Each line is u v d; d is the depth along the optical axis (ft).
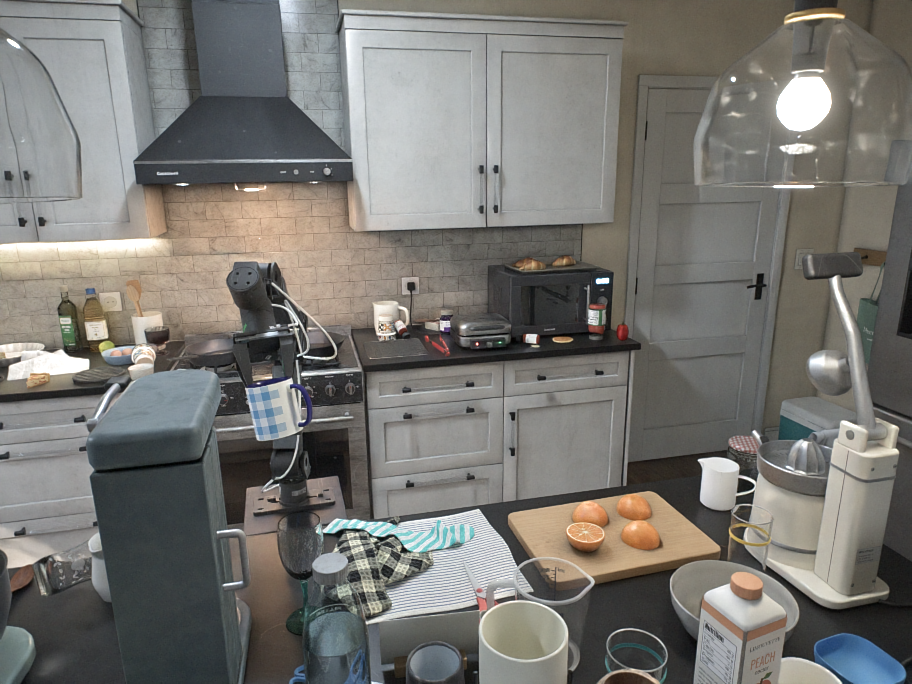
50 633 3.463
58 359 8.165
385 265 10.020
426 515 4.602
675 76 10.320
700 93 10.549
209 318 9.604
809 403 11.942
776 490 3.839
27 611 3.642
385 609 3.609
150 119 8.625
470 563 4.026
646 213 10.866
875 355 8.439
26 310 8.999
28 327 9.059
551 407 9.120
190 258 9.329
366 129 8.388
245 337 3.794
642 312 11.330
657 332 11.557
